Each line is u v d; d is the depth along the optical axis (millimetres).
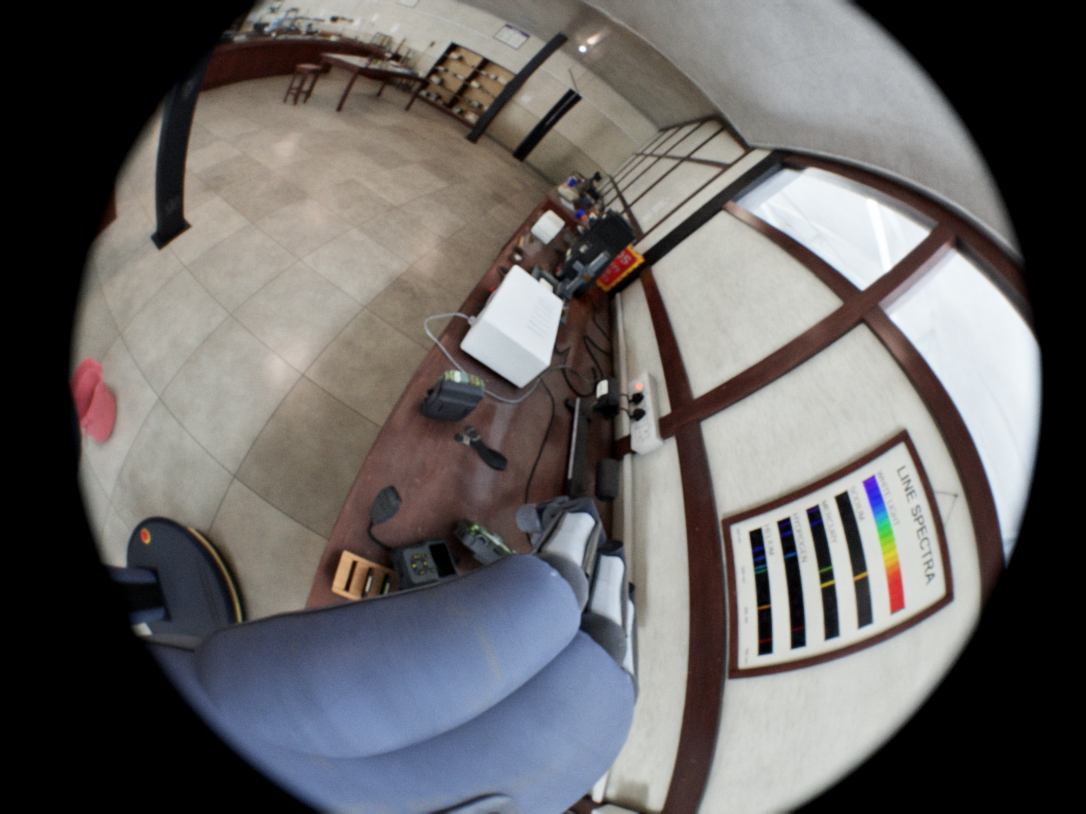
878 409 347
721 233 1133
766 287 774
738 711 228
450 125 4448
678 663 398
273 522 717
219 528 514
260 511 694
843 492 347
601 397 811
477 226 2842
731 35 471
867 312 416
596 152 5684
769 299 744
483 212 3112
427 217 2335
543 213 1772
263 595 526
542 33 3110
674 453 779
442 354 684
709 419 741
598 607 55
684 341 999
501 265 1071
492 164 4429
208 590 272
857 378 416
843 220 1208
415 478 497
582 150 5691
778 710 174
